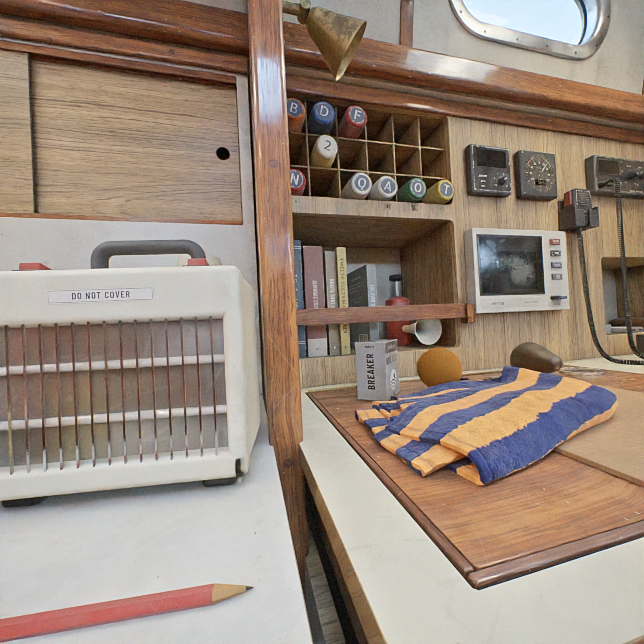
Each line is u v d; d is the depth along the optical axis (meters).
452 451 0.230
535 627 0.112
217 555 0.156
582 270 0.750
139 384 0.207
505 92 0.650
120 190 0.494
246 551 0.158
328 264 0.627
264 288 0.298
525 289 0.669
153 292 0.207
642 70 0.763
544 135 0.730
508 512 0.179
